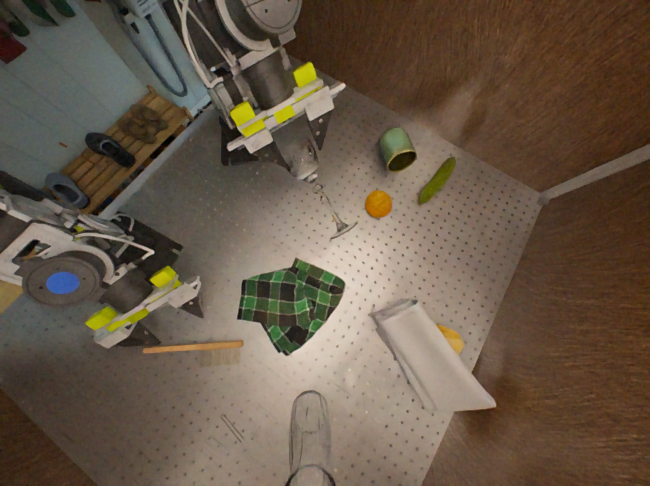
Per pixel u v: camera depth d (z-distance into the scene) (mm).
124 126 1168
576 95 405
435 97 555
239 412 451
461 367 383
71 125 1053
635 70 341
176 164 593
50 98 944
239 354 469
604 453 250
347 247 547
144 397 453
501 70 439
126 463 423
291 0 189
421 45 482
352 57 594
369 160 612
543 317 410
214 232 547
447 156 622
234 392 460
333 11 527
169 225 549
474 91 496
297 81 310
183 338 484
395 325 428
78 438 431
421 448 443
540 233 539
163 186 576
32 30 806
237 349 481
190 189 575
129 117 1157
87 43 946
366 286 523
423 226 566
